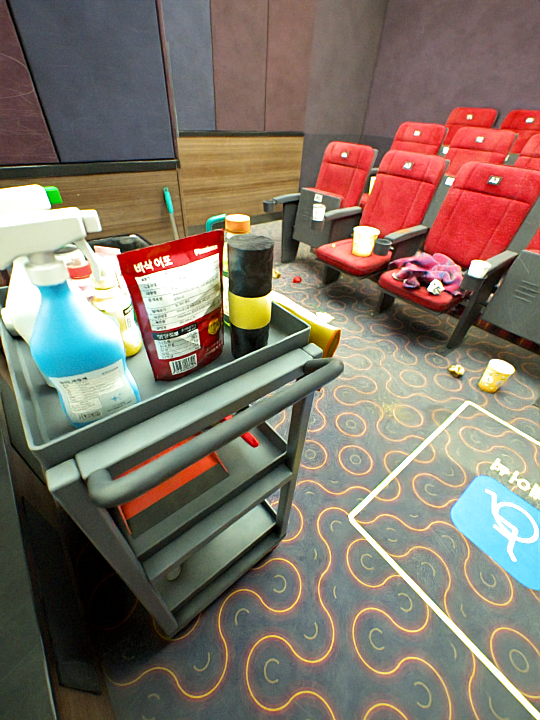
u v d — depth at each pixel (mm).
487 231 1970
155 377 490
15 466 961
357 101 4211
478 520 1253
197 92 2974
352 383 1848
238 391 457
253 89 3276
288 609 1002
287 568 1091
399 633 969
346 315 2459
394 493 1326
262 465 800
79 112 1272
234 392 455
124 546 476
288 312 582
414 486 1355
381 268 2310
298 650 927
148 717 813
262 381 476
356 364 1989
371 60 4015
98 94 1280
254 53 3105
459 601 1041
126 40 1248
